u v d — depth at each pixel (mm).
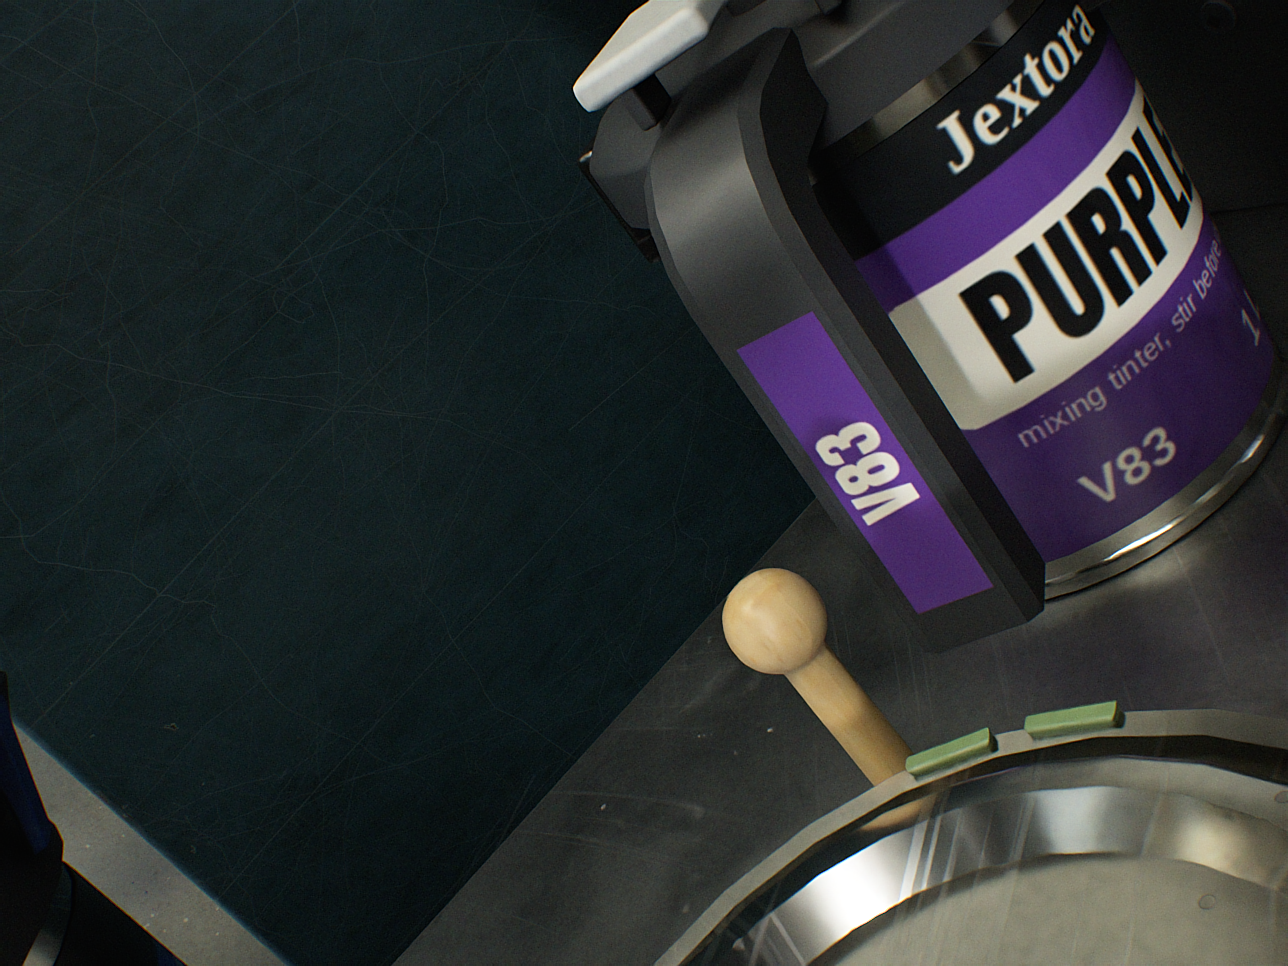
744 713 344
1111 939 110
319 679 445
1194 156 384
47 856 201
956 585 235
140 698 418
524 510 477
